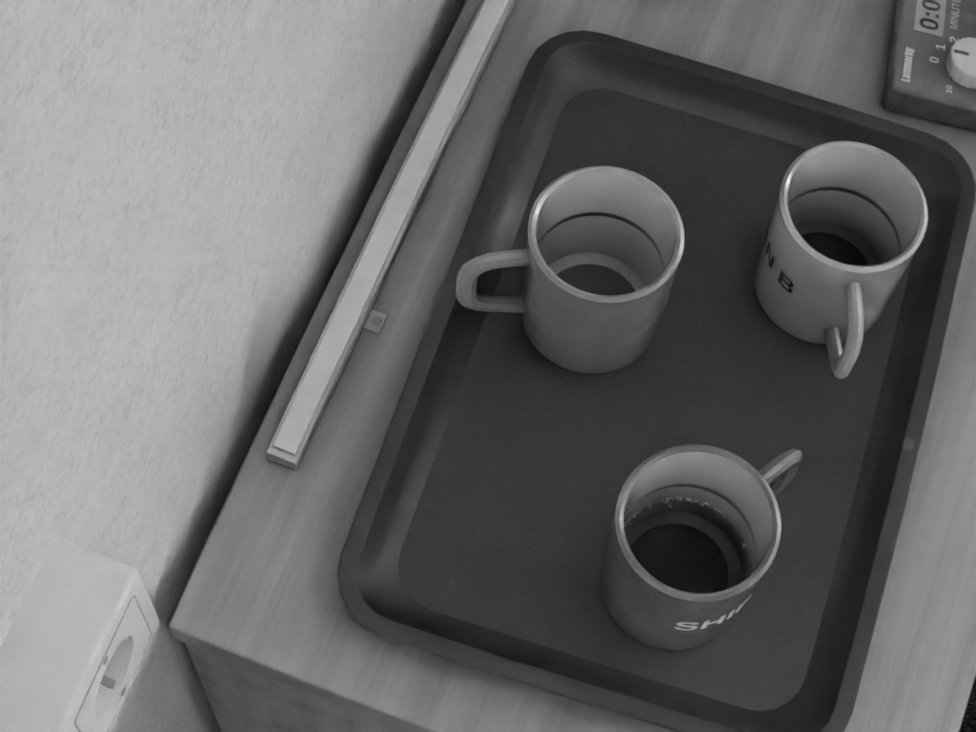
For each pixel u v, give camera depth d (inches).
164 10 26.46
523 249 37.98
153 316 31.44
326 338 40.15
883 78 44.33
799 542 38.99
